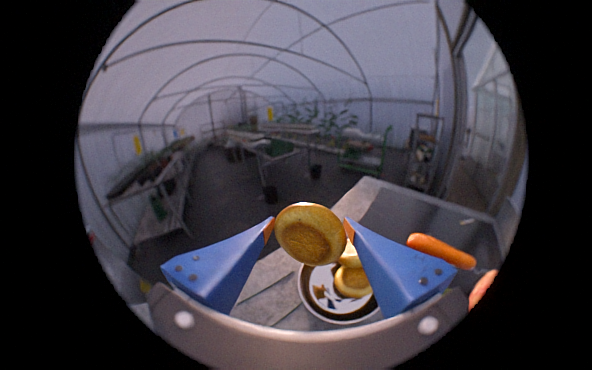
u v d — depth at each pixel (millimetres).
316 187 2017
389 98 3059
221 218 1363
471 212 157
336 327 78
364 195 404
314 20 1446
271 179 2355
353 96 3921
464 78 445
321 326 84
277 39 2053
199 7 472
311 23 1537
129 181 530
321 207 102
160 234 659
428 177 1791
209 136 5495
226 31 1278
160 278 361
